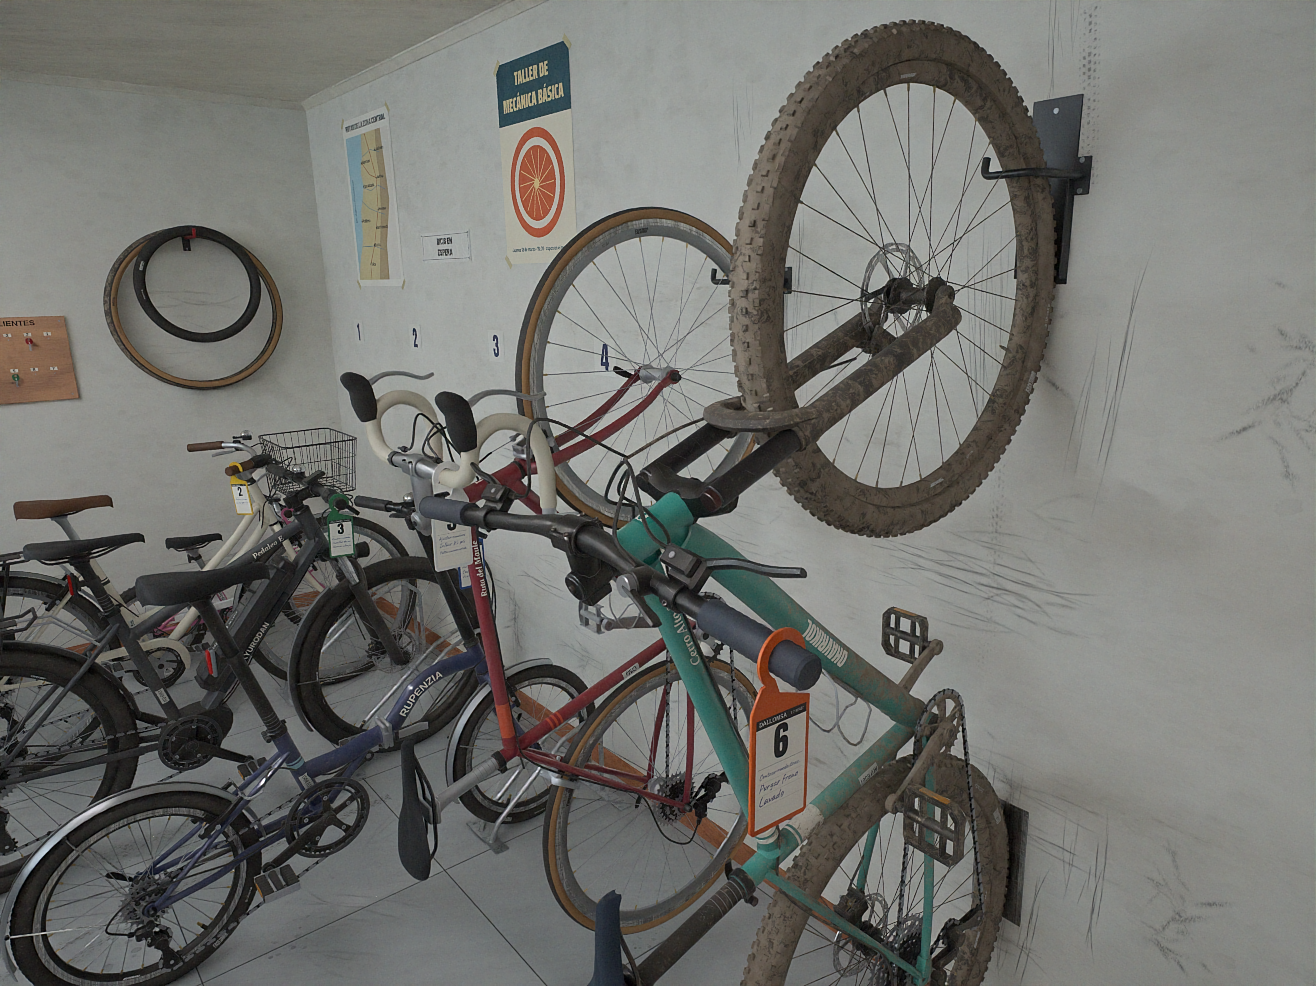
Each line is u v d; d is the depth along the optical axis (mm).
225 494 4206
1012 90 1344
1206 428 1391
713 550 1117
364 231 3844
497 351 3106
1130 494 1497
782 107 1106
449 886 2427
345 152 3860
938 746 1460
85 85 3612
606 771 2043
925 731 1460
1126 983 1653
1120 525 1518
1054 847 1720
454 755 2509
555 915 2308
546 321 1679
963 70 1278
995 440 1494
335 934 2262
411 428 3810
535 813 2711
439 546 1499
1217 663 1436
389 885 2437
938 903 1968
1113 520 1526
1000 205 1591
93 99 3644
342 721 2977
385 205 3631
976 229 1634
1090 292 1493
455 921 2296
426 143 3266
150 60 3314
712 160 2134
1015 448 1644
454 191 3161
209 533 4191
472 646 2469
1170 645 1488
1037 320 1515
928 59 1227
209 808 2097
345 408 4404
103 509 3906
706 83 2107
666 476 1123
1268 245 1290
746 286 1092
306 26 2889
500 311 3048
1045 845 1735
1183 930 1553
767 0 1925
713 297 2209
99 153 3685
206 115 3899
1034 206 1461
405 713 2378
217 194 3975
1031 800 1742
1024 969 1822
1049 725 1685
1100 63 1425
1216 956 1517
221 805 2116
